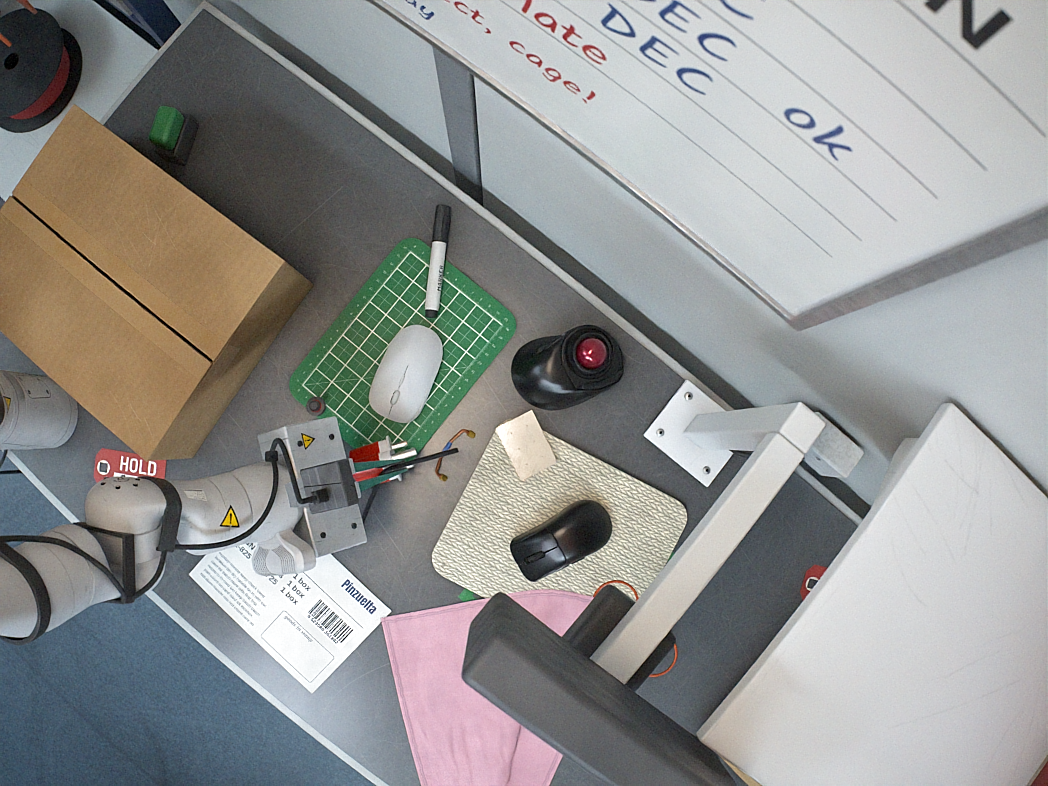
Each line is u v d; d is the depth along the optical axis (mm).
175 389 925
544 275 1089
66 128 943
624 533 1066
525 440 1067
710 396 1084
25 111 1619
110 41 1674
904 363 627
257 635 1059
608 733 517
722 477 1075
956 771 583
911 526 595
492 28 579
